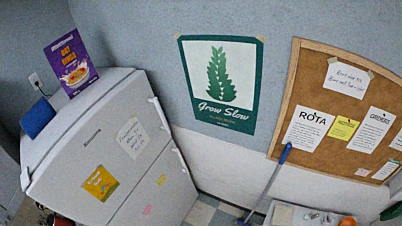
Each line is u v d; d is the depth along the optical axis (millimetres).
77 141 433
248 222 1399
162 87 752
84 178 471
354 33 202
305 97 398
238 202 1415
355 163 396
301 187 722
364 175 385
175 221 1320
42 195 303
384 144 259
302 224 722
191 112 771
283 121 503
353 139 356
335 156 449
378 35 147
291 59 346
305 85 375
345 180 494
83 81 622
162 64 642
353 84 272
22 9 345
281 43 351
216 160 988
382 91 206
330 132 408
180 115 839
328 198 651
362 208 504
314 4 229
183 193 1311
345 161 427
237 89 537
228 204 1603
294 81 389
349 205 571
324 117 394
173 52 567
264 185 911
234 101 582
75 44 522
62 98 647
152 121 765
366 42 189
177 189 1186
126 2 485
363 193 447
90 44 828
